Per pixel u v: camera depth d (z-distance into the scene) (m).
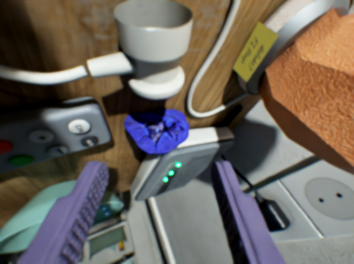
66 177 0.189
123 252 1.516
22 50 0.076
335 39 0.100
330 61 0.098
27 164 0.116
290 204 0.229
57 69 0.090
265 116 0.252
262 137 0.261
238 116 0.256
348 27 0.097
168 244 0.704
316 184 0.199
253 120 0.271
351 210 0.174
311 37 0.110
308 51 0.109
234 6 0.098
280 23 0.112
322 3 0.106
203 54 0.124
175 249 0.647
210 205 0.406
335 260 0.199
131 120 0.141
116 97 0.123
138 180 0.251
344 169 0.116
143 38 0.063
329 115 0.097
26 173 0.152
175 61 0.081
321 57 0.102
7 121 0.091
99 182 0.097
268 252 0.062
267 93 0.142
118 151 0.190
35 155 0.115
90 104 0.105
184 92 0.152
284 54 0.125
